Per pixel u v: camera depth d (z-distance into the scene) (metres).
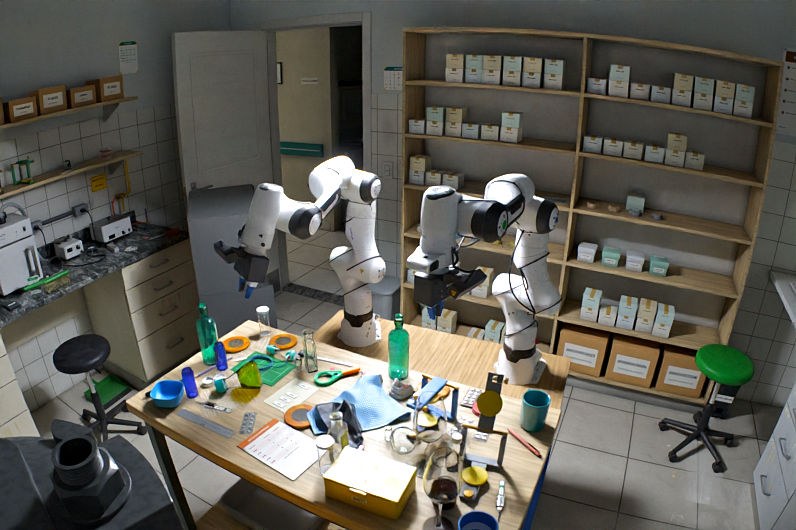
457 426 1.376
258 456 1.253
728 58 2.065
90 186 2.762
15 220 2.084
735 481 2.103
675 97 2.161
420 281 1.224
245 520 1.702
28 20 2.093
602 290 2.928
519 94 2.756
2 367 1.879
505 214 1.191
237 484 1.824
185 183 3.086
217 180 3.325
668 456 2.319
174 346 2.890
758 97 2.129
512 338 1.778
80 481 0.668
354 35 6.094
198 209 2.431
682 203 2.531
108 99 2.541
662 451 2.384
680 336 2.590
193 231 2.284
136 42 2.810
